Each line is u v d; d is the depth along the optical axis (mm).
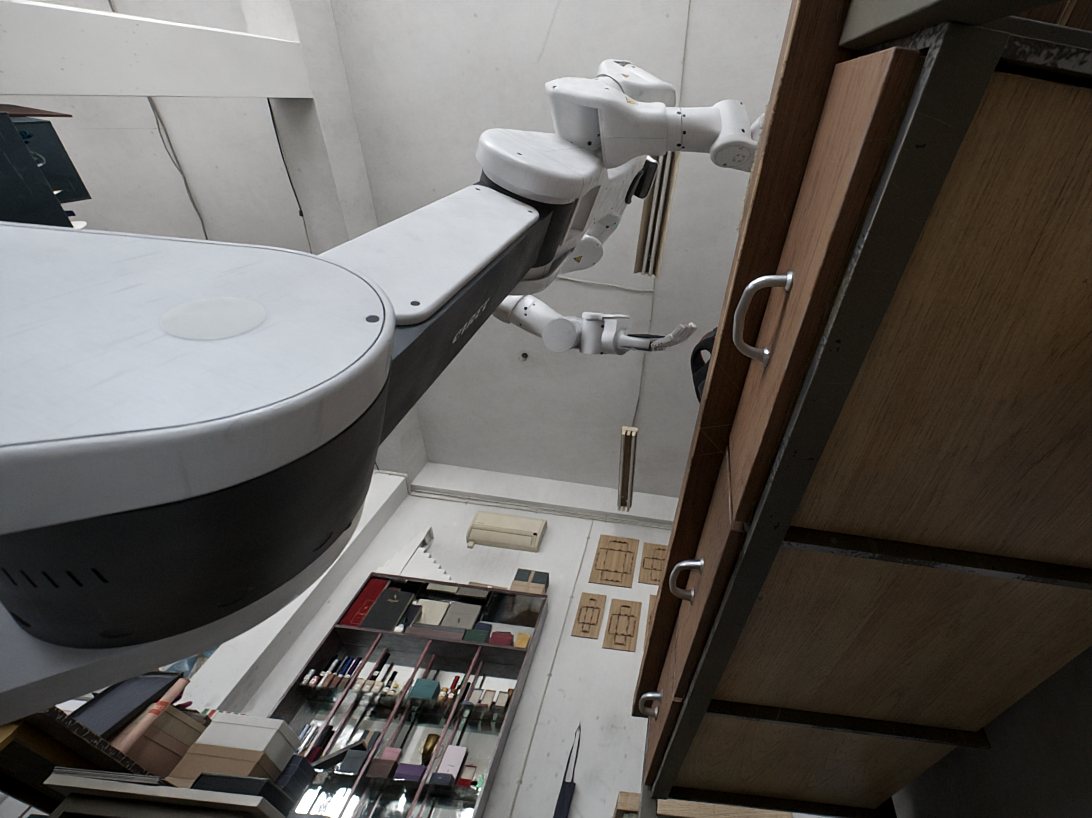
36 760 1462
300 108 2818
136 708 1574
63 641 167
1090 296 296
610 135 617
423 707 3103
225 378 153
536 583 3844
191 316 166
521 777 2934
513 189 499
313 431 171
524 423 4593
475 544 4307
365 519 4079
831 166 302
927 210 255
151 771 1561
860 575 471
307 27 2662
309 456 176
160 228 3645
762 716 641
